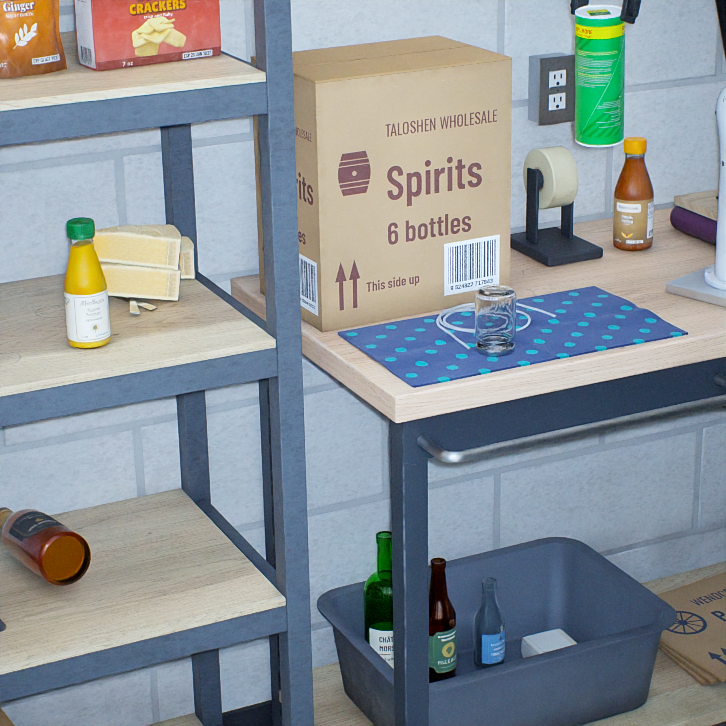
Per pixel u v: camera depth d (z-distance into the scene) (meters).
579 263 2.927
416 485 2.493
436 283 2.700
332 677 3.134
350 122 2.547
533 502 3.313
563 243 2.972
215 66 2.373
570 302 2.726
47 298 2.646
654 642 2.966
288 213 2.406
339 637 3.018
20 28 2.311
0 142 2.204
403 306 2.684
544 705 2.910
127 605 2.586
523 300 2.742
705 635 3.201
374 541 3.182
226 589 2.627
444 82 2.600
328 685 3.109
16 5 2.304
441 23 2.921
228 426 2.978
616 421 2.511
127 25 2.357
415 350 2.539
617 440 3.356
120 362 2.384
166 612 2.564
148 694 3.072
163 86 2.274
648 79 3.133
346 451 3.097
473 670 3.140
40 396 2.332
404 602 2.549
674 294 2.767
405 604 2.549
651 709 3.017
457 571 3.158
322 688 3.100
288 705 2.669
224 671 3.128
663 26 3.113
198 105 2.304
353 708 3.037
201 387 2.432
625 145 2.940
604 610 3.144
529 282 2.837
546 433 2.469
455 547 3.266
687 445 3.436
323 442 3.070
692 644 3.172
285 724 2.696
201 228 2.845
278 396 2.490
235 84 2.316
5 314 2.580
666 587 3.426
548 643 3.145
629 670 2.966
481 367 2.473
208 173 2.821
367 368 2.487
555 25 3.017
